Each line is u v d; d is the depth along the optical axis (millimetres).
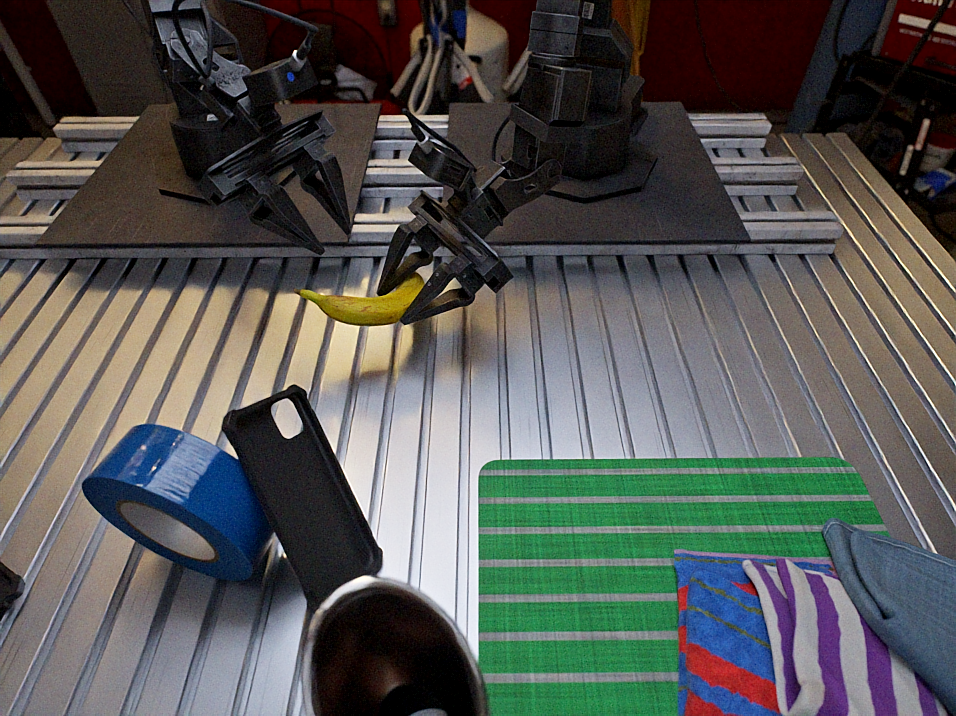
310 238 601
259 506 449
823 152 985
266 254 795
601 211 789
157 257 797
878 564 494
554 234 755
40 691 448
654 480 566
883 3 1610
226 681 452
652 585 498
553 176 629
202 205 801
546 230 761
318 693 299
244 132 576
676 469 574
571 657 461
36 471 577
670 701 440
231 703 442
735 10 2554
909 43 1495
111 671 457
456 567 512
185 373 661
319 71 2400
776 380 652
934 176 1530
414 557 530
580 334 701
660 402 635
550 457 595
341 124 955
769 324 712
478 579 502
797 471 572
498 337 715
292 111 987
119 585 503
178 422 616
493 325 711
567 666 457
